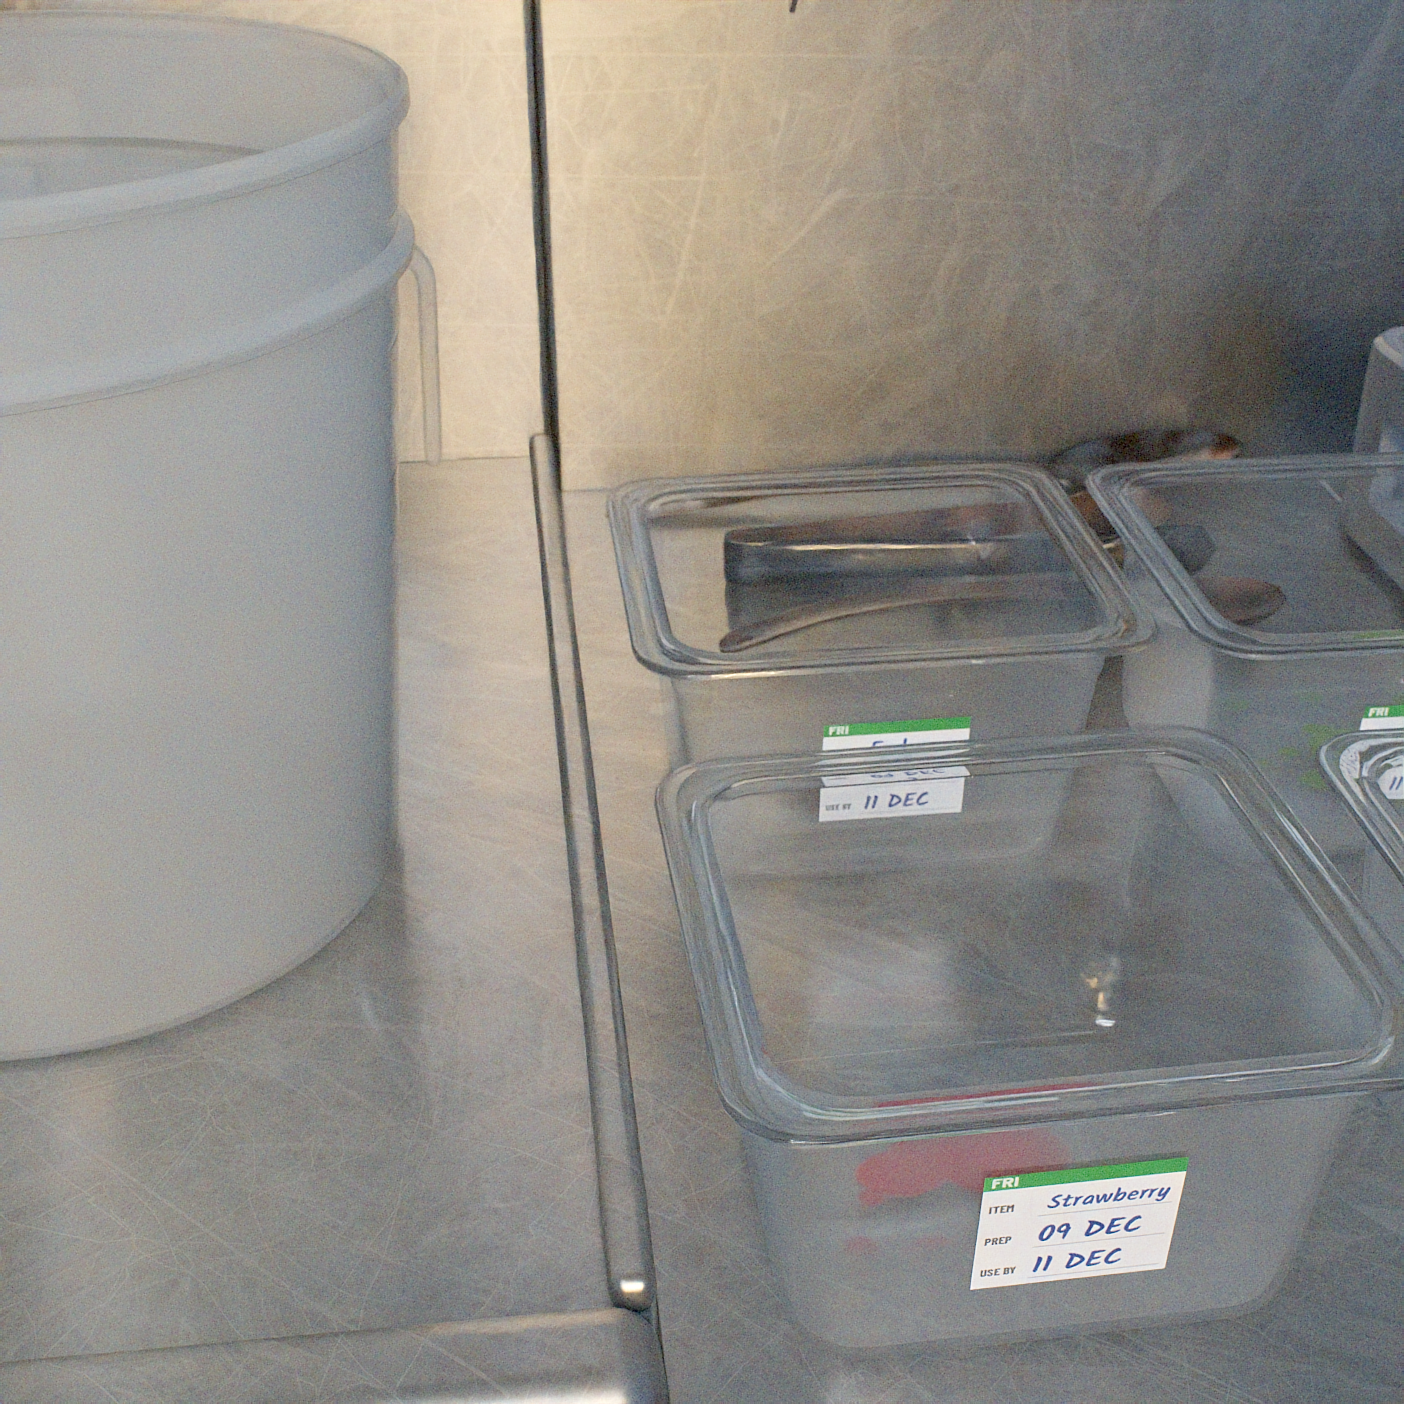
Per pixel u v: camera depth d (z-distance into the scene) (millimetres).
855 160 894
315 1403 425
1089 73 886
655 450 957
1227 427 987
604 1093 515
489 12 842
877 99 881
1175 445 972
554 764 688
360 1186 500
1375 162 924
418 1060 545
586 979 560
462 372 925
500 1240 483
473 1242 483
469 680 745
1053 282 936
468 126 866
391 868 630
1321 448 1000
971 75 880
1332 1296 491
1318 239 941
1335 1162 535
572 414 942
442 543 858
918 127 890
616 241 901
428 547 854
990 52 876
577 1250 480
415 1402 426
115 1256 479
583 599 852
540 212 893
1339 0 882
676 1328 483
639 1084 565
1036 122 895
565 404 939
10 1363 438
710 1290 494
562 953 589
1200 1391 465
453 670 752
